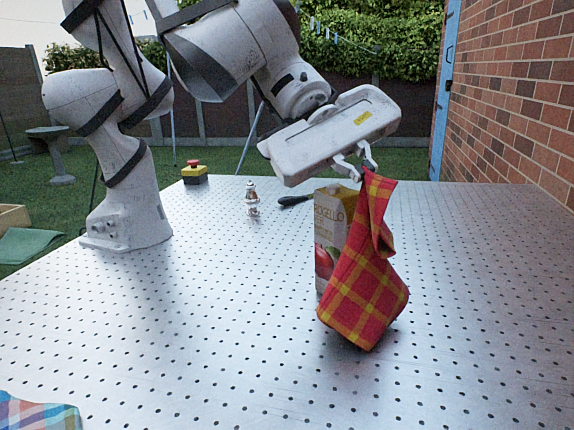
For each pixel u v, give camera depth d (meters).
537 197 1.036
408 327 0.546
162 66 6.024
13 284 0.710
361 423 0.403
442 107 3.496
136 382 0.470
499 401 0.421
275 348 0.517
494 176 1.898
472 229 0.856
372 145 5.728
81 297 0.658
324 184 1.236
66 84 0.680
